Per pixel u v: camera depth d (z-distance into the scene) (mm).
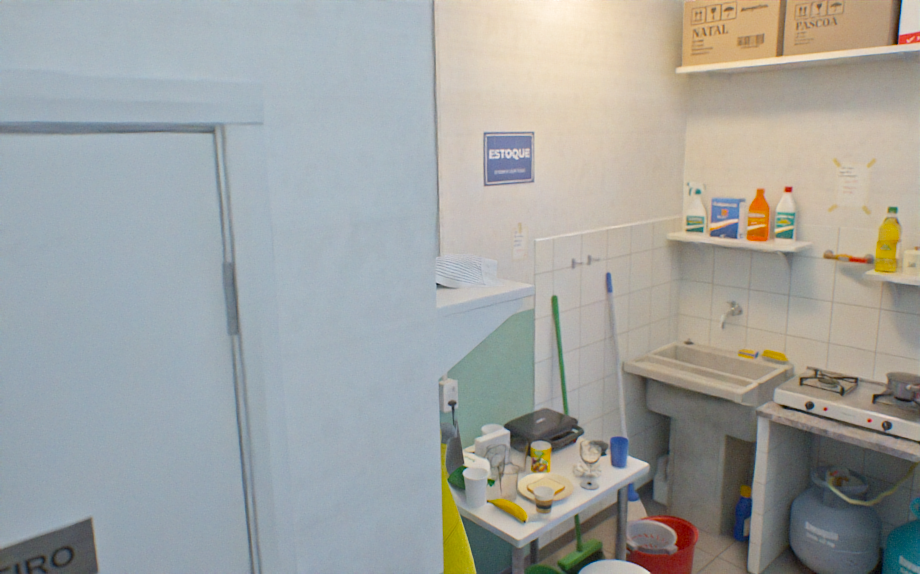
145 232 763
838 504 2988
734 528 3388
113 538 784
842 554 2925
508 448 2631
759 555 3095
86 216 720
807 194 3213
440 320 1159
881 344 3062
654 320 3647
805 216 3234
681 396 3431
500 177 2724
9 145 666
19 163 674
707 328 3691
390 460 1056
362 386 1000
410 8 968
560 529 3321
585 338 3249
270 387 876
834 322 3198
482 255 2719
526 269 2909
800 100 3176
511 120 2728
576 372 3237
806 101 3157
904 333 2987
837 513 2954
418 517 1113
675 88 3498
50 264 704
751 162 3389
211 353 833
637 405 3647
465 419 2780
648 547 3035
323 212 917
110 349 754
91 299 734
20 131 692
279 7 837
